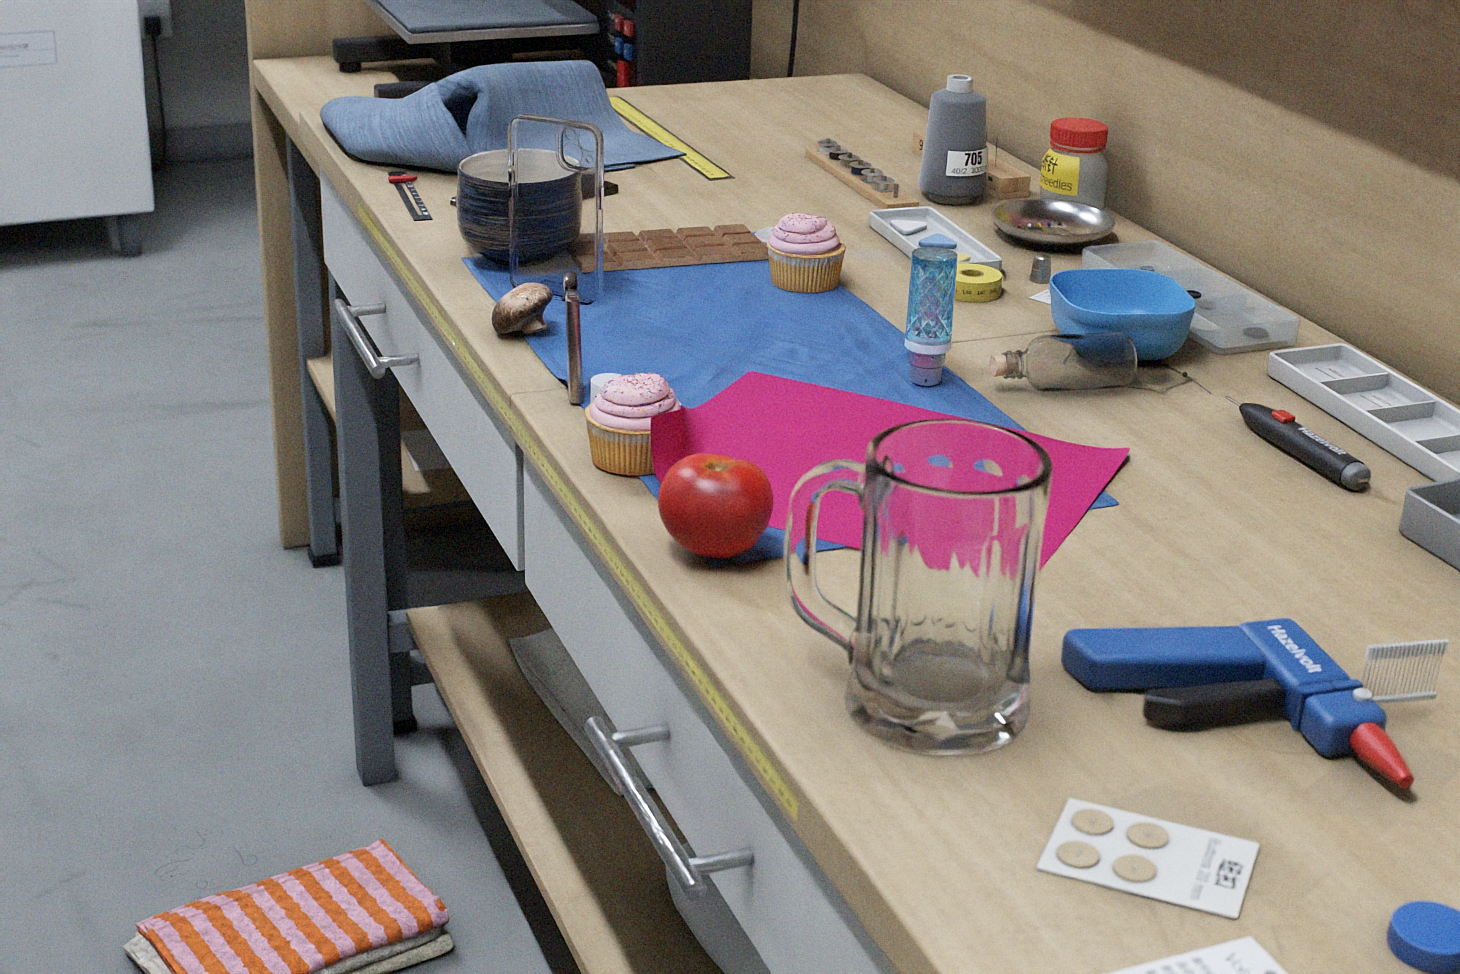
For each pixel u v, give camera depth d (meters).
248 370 3.489
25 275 3.908
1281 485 1.261
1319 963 0.821
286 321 2.732
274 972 1.943
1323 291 1.543
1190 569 1.149
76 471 3.088
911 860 0.882
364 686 2.272
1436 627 1.094
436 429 1.619
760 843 1.016
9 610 2.678
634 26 2.231
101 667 2.551
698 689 1.059
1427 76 1.398
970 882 0.868
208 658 2.582
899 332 1.485
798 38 2.429
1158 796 0.934
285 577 2.794
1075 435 1.323
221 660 2.579
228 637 2.634
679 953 1.711
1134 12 1.738
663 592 1.104
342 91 2.419
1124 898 0.860
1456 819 0.921
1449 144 1.386
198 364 3.507
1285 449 1.304
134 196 3.947
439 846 2.225
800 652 1.048
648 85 2.251
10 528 2.901
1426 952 0.812
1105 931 0.839
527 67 1.936
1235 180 1.633
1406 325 1.456
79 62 3.801
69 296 3.805
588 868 1.819
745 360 1.422
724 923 1.693
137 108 3.879
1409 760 0.968
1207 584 1.133
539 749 1.998
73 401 3.339
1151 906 0.855
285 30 2.571
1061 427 1.334
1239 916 0.850
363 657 2.256
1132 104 1.762
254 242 4.131
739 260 1.619
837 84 2.193
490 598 2.283
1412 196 1.431
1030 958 0.821
